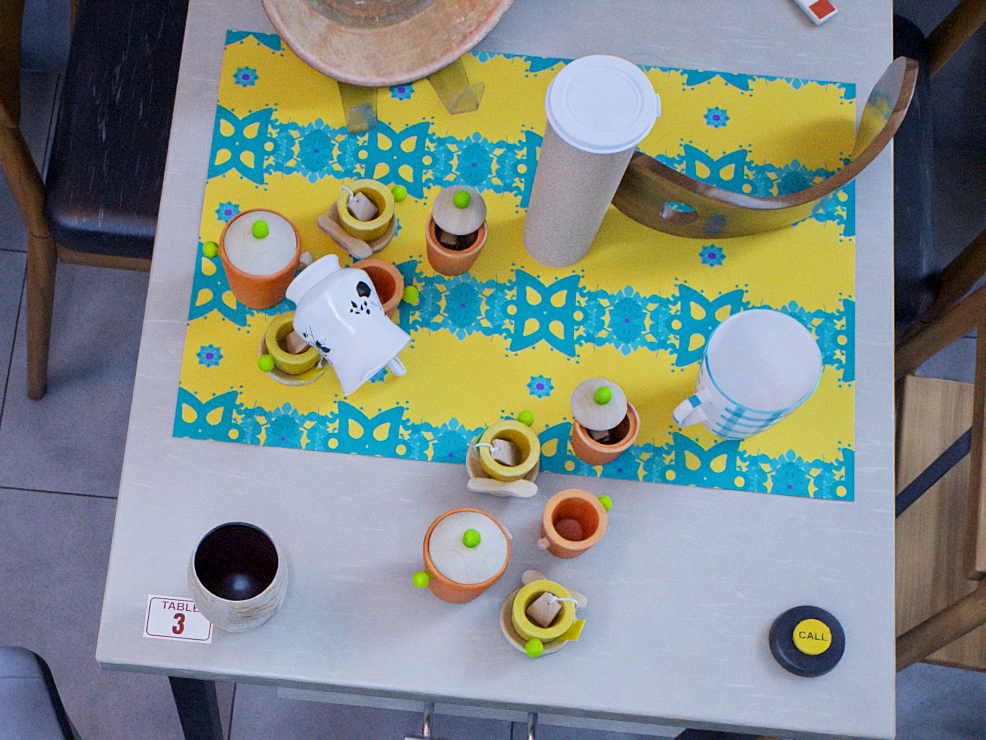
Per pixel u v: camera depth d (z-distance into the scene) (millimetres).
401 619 1207
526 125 1327
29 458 2051
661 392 1258
